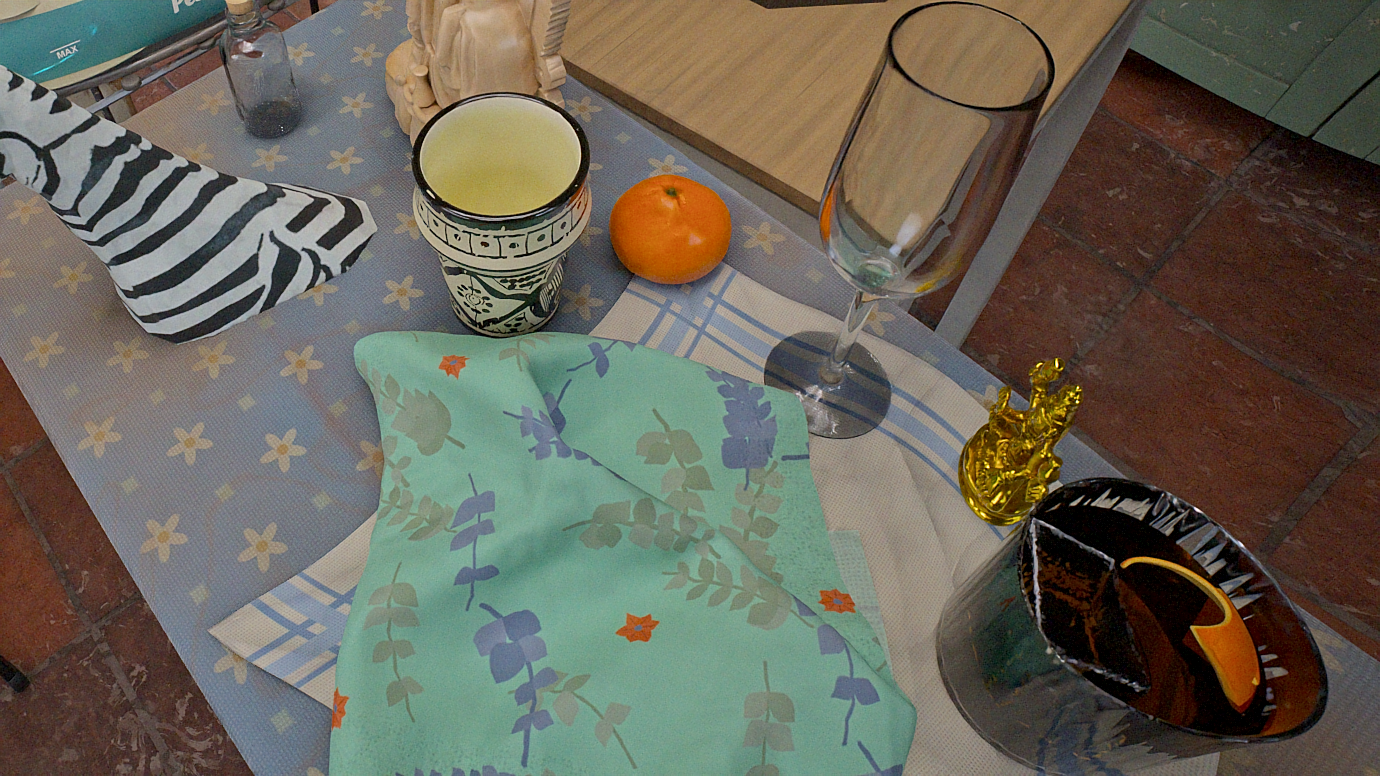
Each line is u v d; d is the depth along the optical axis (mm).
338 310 546
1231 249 1494
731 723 370
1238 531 1231
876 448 464
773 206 670
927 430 466
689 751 369
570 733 387
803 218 655
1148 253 1508
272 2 733
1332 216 1514
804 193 639
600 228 563
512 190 517
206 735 1222
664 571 421
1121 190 1589
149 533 476
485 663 419
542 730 387
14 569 1385
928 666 400
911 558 430
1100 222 1555
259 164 623
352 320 541
